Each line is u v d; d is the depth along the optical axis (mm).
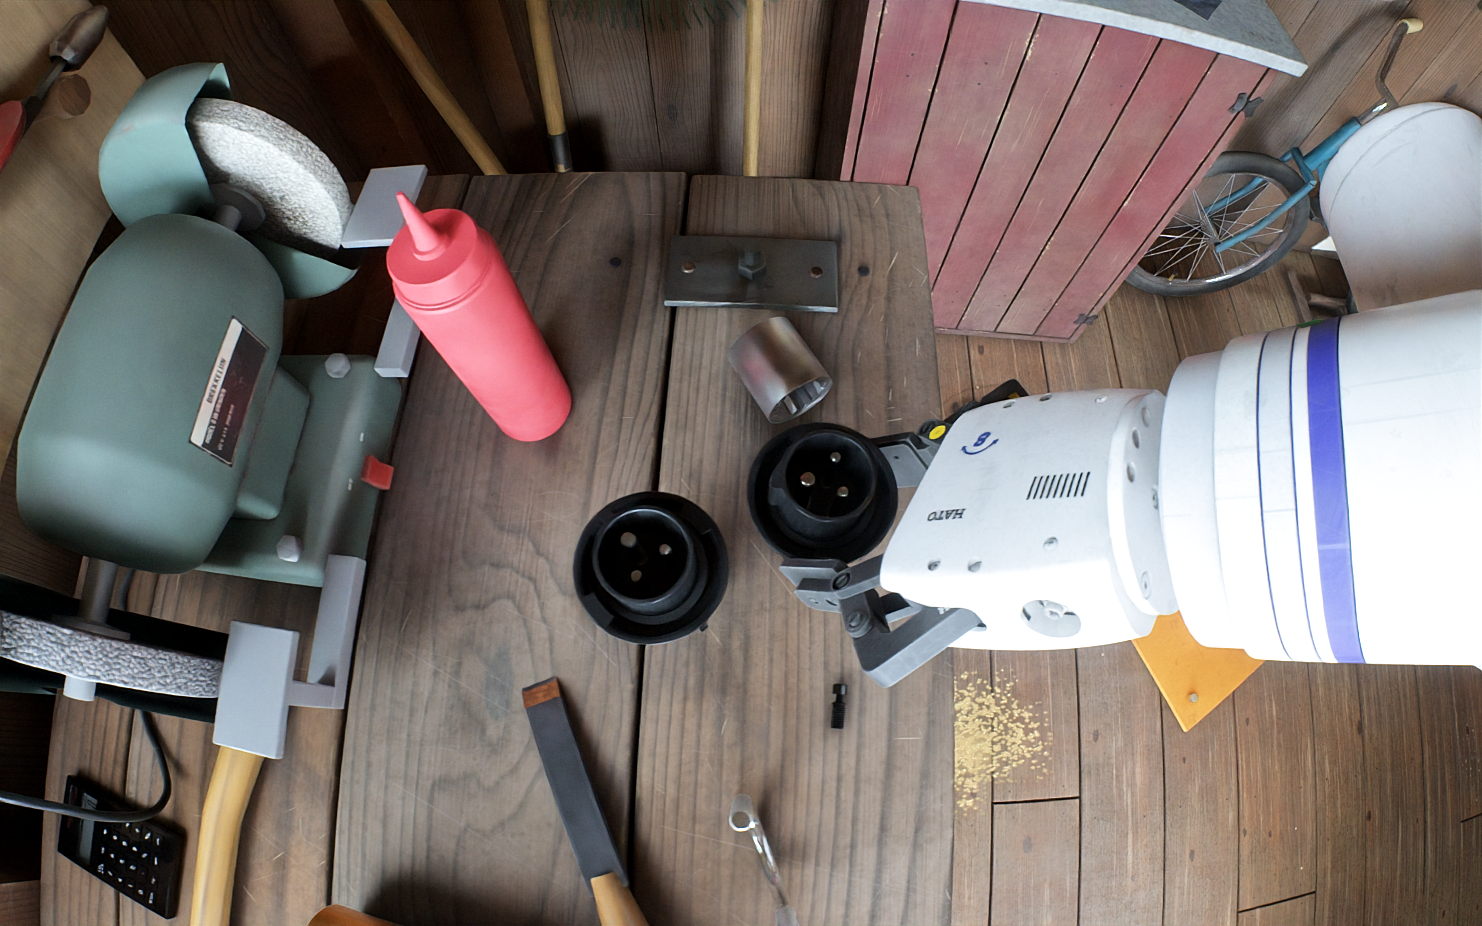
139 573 392
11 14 252
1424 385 111
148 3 448
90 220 372
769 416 412
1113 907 1056
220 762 325
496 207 504
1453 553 103
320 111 782
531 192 510
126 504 239
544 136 1497
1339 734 1154
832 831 347
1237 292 1576
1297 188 1136
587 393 444
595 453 428
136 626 322
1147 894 1061
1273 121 1245
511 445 430
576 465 425
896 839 345
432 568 400
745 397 443
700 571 321
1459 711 1146
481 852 339
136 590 387
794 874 338
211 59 559
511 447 430
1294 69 703
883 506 337
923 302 472
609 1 1166
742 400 442
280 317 337
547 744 356
